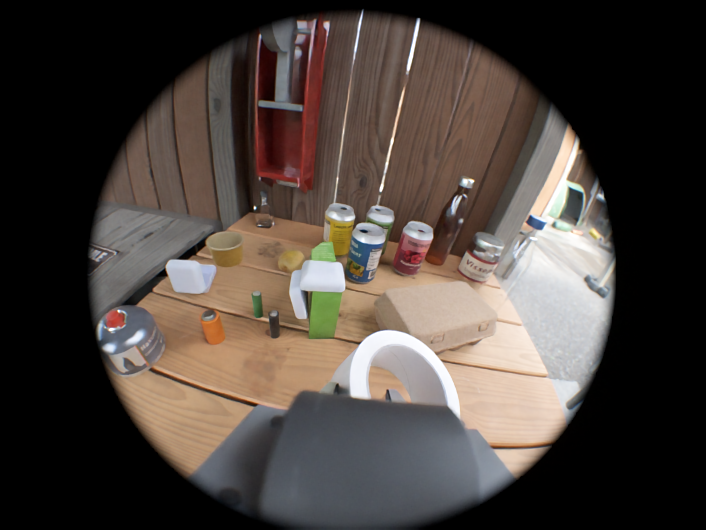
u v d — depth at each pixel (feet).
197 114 1.729
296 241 1.893
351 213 1.602
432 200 1.914
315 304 1.005
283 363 1.021
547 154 1.396
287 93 1.378
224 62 1.329
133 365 0.794
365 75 1.467
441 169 1.763
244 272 1.476
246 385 0.909
